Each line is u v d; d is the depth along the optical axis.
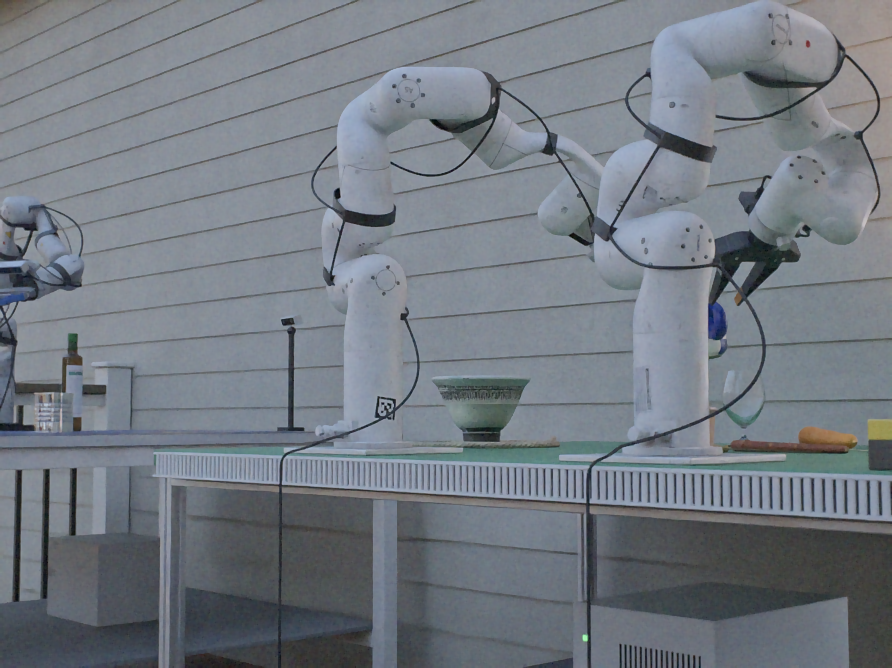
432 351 3.678
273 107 4.311
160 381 4.756
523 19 3.474
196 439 3.112
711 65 1.704
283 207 4.237
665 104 1.654
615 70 3.234
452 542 3.589
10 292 3.440
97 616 3.502
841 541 2.724
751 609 2.012
